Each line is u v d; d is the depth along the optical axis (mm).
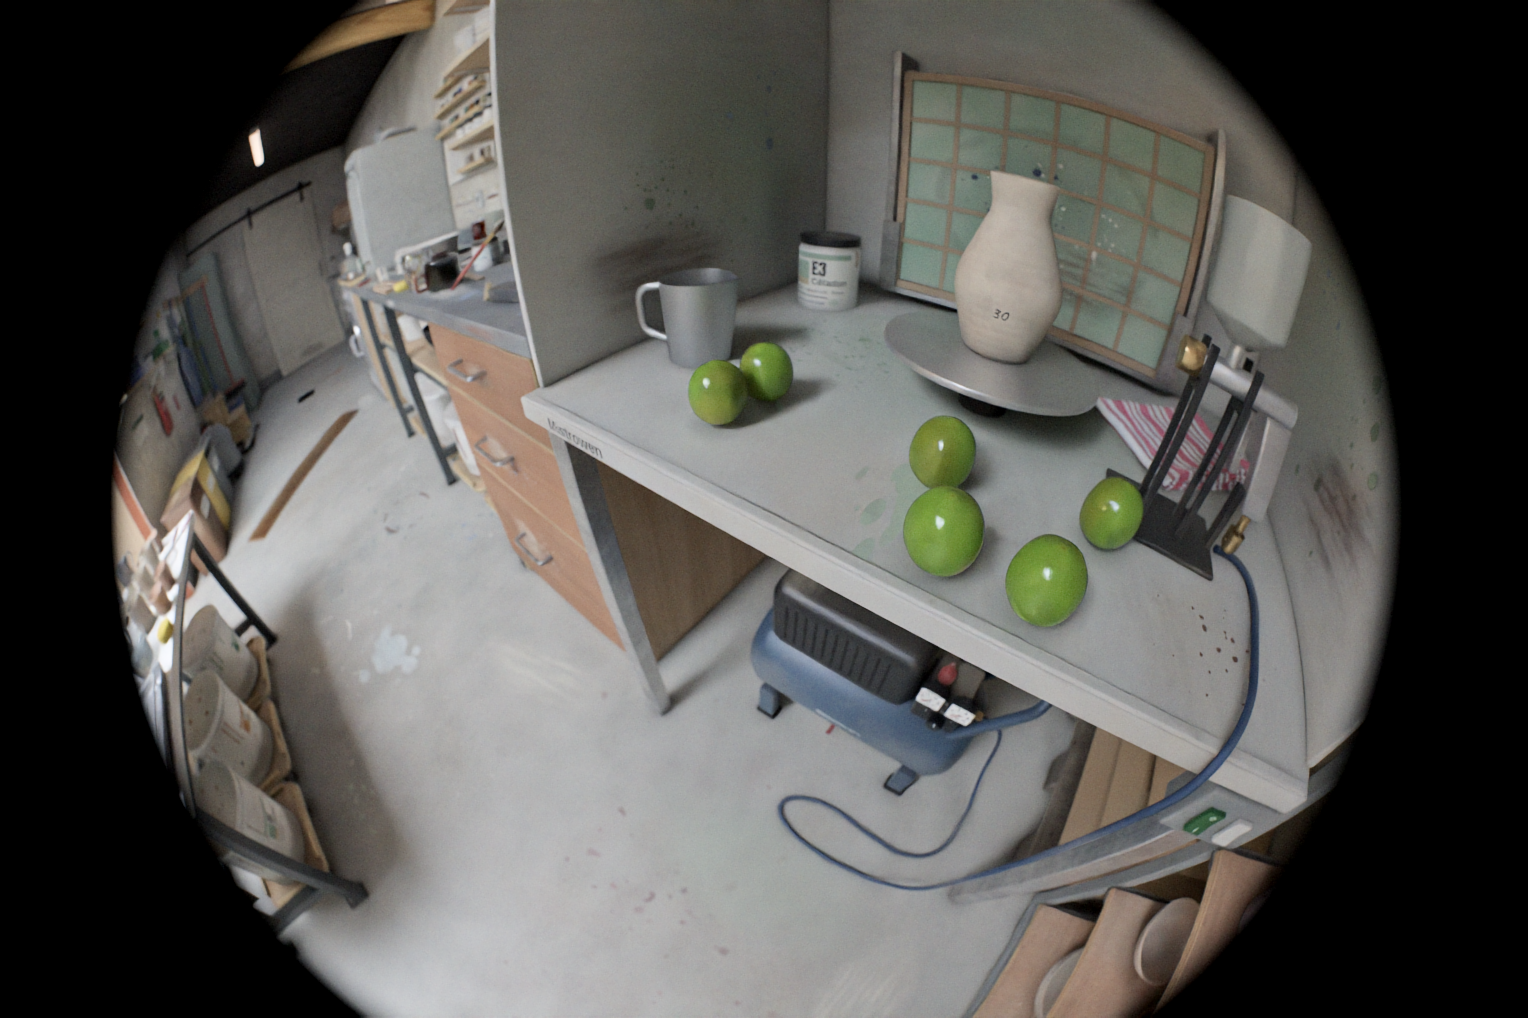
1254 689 180
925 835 826
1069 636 266
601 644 1227
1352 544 159
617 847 816
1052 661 248
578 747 996
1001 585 303
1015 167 508
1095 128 387
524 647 1205
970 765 944
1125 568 307
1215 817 176
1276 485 337
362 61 1158
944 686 670
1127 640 257
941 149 560
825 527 349
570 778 933
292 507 1668
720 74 477
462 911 628
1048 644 263
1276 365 365
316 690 982
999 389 376
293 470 1933
